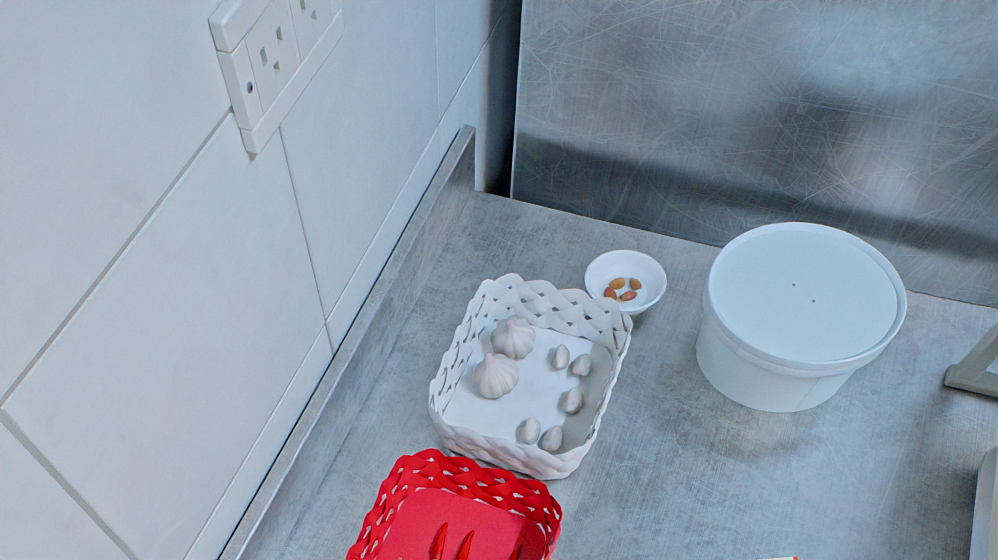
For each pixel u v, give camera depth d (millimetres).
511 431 679
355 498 656
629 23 684
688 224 828
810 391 654
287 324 553
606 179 818
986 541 618
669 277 761
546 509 646
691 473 659
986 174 690
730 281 656
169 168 387
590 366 699
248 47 402
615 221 857
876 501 642
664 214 828
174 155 387
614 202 838
